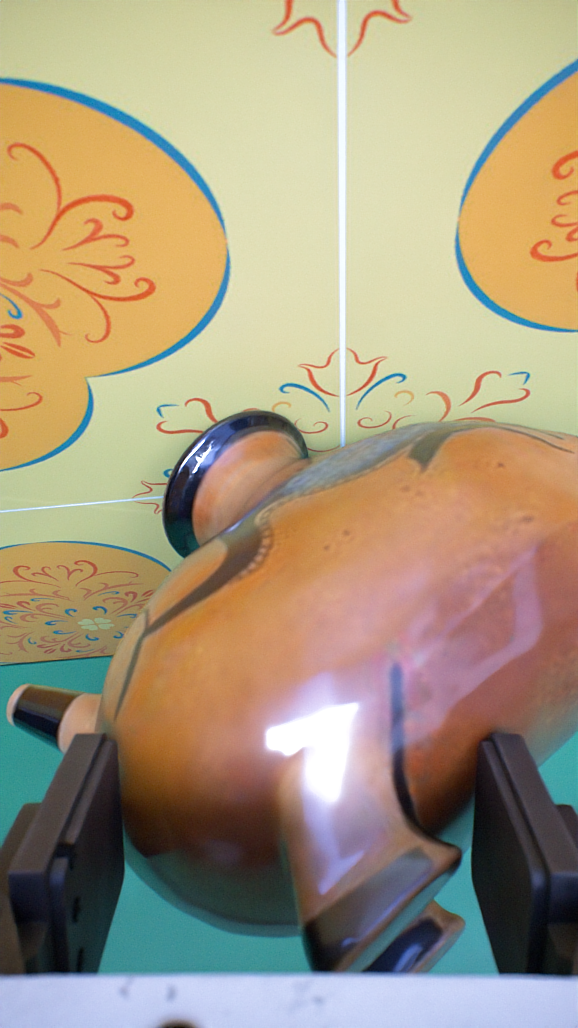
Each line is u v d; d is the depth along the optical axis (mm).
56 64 146
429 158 169
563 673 164
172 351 216
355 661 147
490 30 147
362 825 142
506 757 145
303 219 181
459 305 209
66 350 213
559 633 160
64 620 374
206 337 213
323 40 146
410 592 153
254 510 180
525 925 123
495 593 155
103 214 176
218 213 178
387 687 147
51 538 303
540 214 185
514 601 157
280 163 168
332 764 143
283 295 201
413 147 167
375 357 225
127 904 368
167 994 82
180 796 149
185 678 152
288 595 154
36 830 126
